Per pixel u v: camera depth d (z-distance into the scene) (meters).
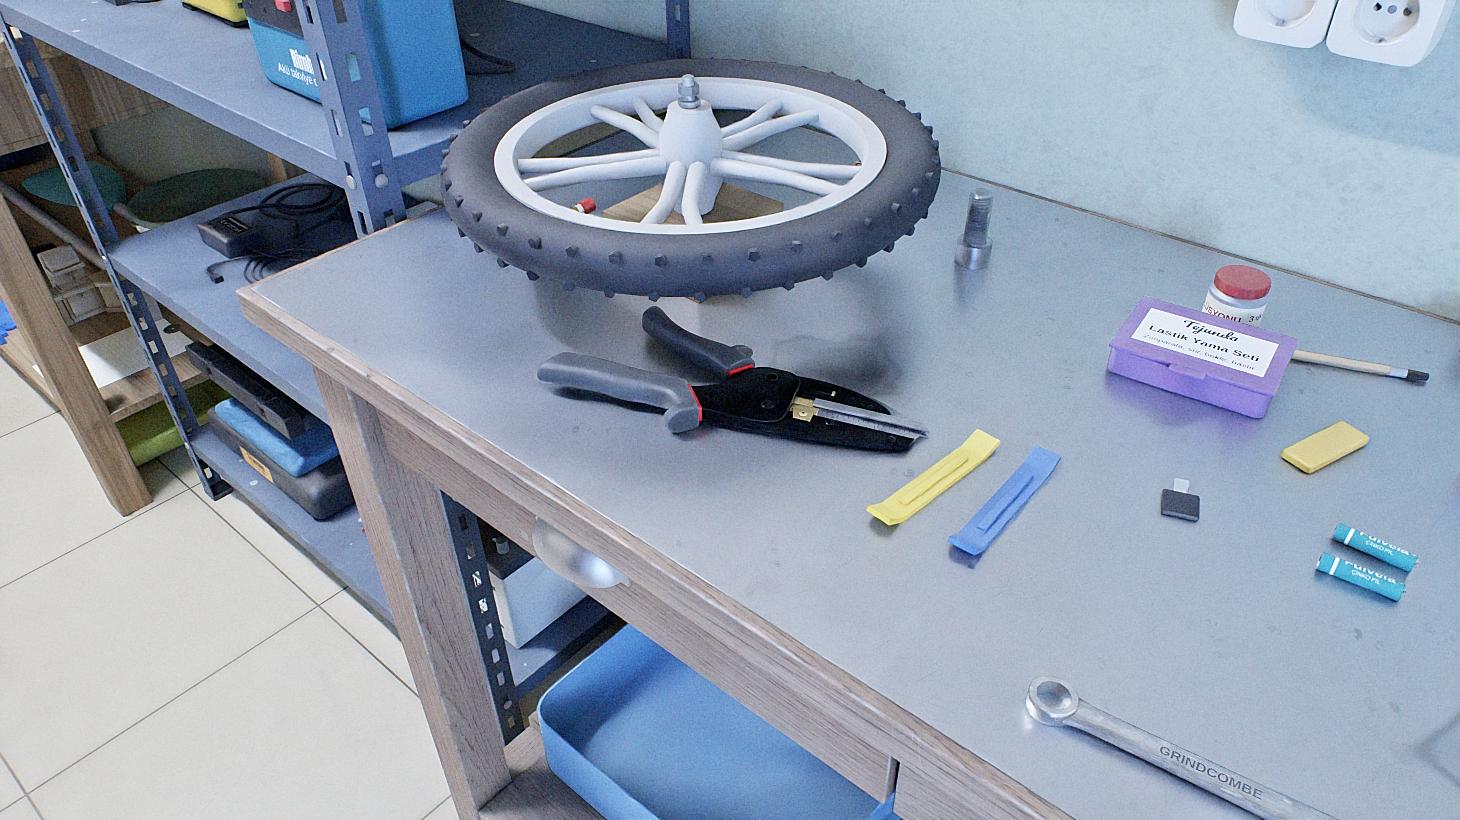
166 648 1.695
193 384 1.954
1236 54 0.811
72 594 1.796
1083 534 0.607
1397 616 0.553
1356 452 0.664
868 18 1.020
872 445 0.669
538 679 1.474
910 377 0.739
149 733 1.561
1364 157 0.786
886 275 0.859
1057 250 0.889
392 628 1.721
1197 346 0.720
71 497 2.003
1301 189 0.827
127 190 2.630
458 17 1.310
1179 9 0.823
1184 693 0.515
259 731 1.561
